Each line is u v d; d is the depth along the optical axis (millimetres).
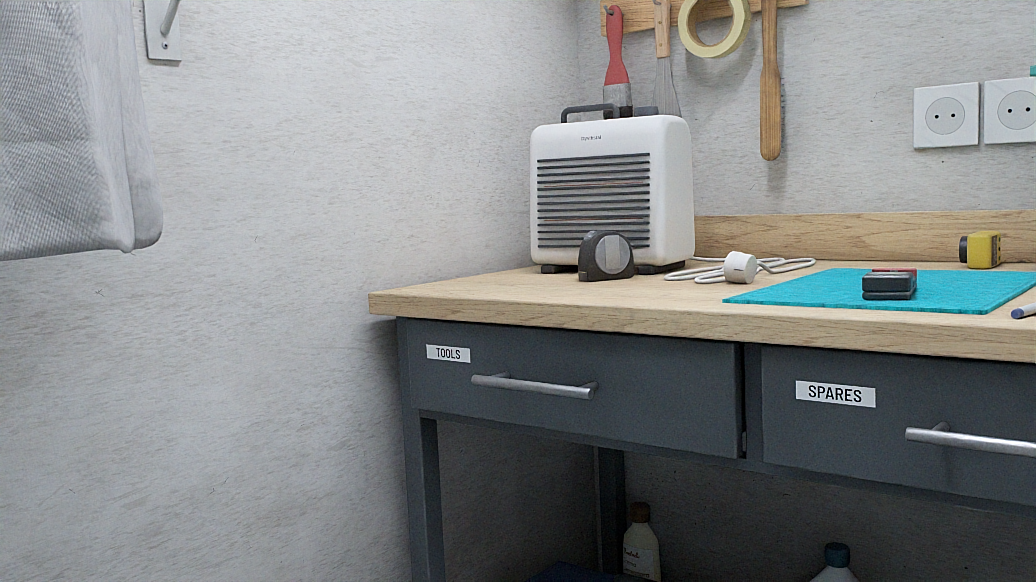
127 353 1018
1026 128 1232
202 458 1094
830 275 1165
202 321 1088
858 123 1372
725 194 1515
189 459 1081
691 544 1630
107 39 814
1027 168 1244
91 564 995
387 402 1323
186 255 1070
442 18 1387
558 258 1380
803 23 1406
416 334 1227
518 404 1131
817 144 1413
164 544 1060
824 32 1388
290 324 1187
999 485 805
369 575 1307
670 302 1017
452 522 1438
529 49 1551
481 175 1466
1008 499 802
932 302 898
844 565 1341
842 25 1371
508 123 1514
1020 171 1249
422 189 1365
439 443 1410
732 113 1492
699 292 1091
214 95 1092
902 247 1332
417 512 1290
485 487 1497
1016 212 1238
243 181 1126
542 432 1136
